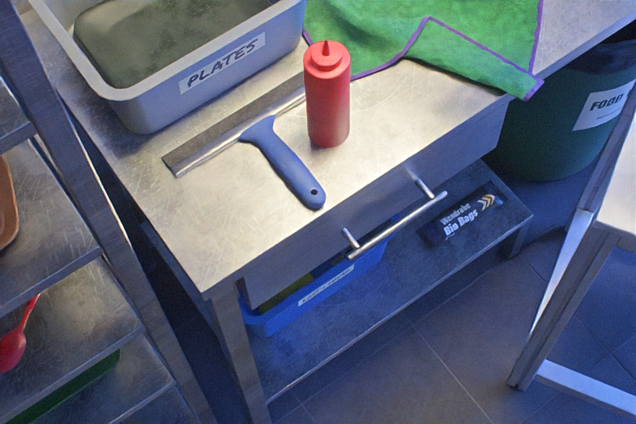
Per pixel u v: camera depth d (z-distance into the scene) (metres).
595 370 1.951
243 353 1.413
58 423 1.479
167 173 1.198
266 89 1.252
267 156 1.203
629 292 2.028
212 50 1.124
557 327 1.583
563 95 1.809
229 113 1.236
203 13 1.290
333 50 1.069
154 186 1.190
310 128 1.184
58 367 1.250
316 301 1.813
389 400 1.940
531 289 2.041
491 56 1.249
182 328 2.032
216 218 1.165
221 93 1.252
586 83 1.761
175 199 1.180
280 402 1.947
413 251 1.887
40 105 0.798
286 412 1.937
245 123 1.214
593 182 1.869
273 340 1.811
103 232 1.017
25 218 1.062
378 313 1.828
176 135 1.224
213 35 1.271
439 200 1.269
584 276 1.390
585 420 1.904
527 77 1.231
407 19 1.260
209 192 1.182
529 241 2.094
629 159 1.285
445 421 1.915
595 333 1.988
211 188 1.185
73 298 1.296
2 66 0.739
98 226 1.002
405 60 1.264
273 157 1.179
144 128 1.202
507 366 1.963
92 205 0.964
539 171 2.112
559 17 1.287
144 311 1.231
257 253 1.140
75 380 1.506
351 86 1.248
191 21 1.284
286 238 1.151
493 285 2.049
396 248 1.891
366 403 1.939
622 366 1.954
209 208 1.172
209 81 1.200
